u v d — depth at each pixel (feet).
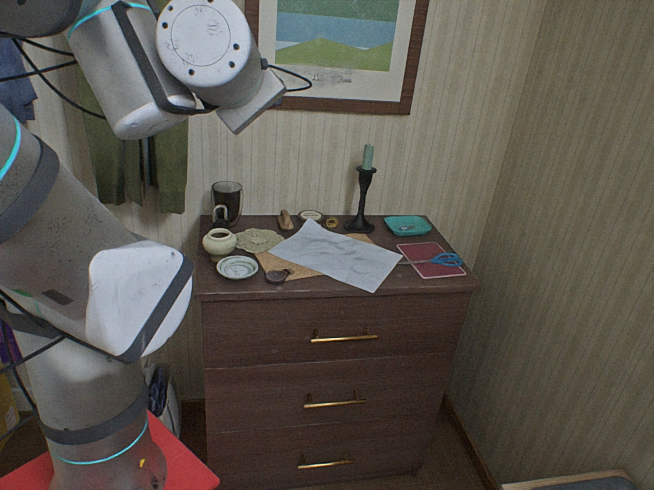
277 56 4.056
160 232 4.674
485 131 4.808
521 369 4.732
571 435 4.050
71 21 1.538
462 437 5.828
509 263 4.914
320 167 4.661
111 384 1.837
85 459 1.945
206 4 1.624
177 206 4.057
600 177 3.710
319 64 4.153
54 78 3.850
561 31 4.110
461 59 4.406
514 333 4.842
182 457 2.467
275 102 2.446
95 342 1.503
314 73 4.182
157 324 1.597
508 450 4.960
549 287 4.312
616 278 3.569
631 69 3.409
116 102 1.712
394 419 4.725
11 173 1.062
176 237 4.732
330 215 4.912
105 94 1.723
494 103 4.680
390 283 3.917
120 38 1.682
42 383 1.757
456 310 4.173
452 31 4.268
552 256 4.268
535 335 4.514
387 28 4.114
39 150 1.163
